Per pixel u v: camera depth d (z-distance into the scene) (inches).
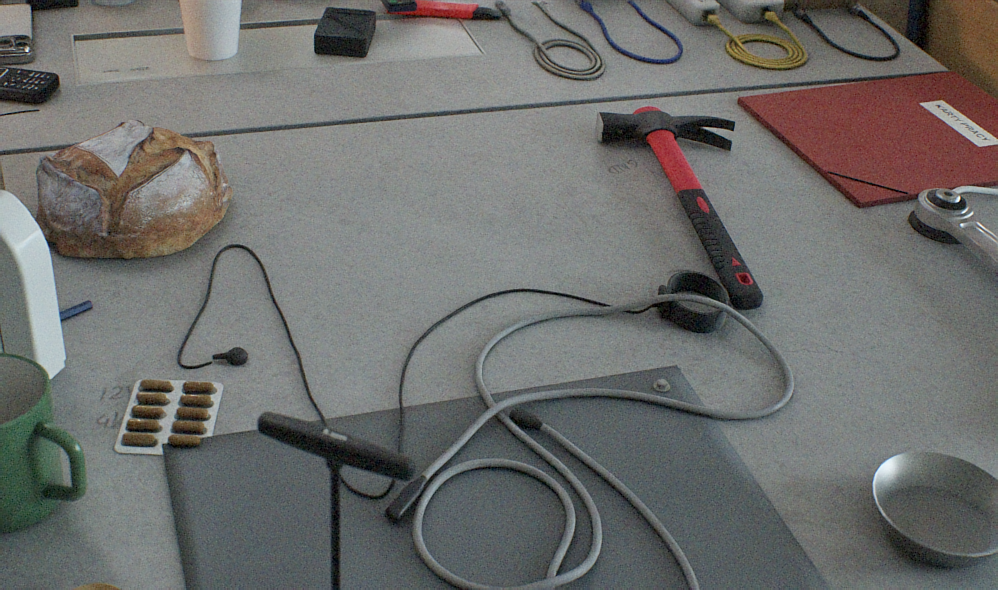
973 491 37.29
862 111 58.25
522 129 54.95
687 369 41.91
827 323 44.66
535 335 42.84
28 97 53.42
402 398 39.65
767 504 36.82
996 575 35.17
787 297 45.82
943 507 37.08
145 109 54.03
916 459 37.68
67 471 35.89
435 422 38.73
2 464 32.30
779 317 44.75
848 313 45.26
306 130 53.49
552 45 62.28
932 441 39.77
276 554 33.86
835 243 49.12
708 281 45.18
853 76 62.16
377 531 34.83
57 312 38.27
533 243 47.53
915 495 37.43
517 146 53.66
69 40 59.14
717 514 36.34
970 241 47.74
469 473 37.00
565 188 51.06
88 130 52.19
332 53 59.65
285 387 39.66
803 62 62.70
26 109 53.31
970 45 65.51
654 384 40.91
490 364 41.37
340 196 49.30
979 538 36.11
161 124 53.04
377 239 46.98
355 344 41.72
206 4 56.45
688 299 43.39
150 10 62.58
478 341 42.34
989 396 41.87
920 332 44.62
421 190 50.11
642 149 54.26
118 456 36.56
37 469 33.18
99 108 53.82
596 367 41.65
